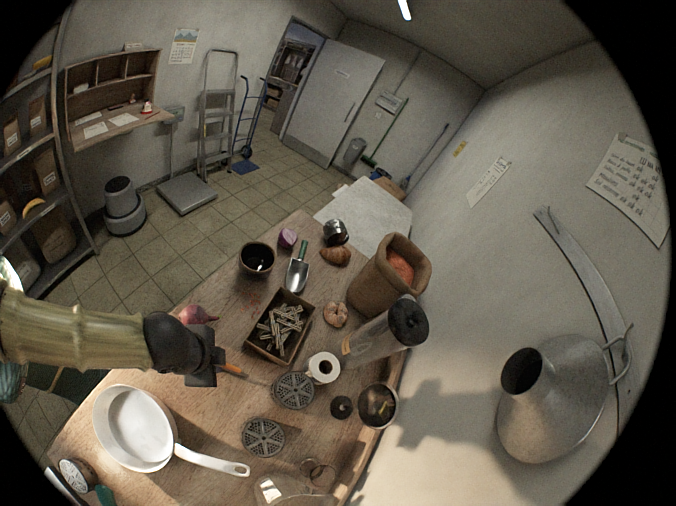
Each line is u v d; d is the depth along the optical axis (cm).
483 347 35.3
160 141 146.9
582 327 13.6
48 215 57.1
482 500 8.1
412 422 37.1
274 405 44.0
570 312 17.6
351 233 106.3
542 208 35.5
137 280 117.9
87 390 40.7
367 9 132.3
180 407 34.0
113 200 107.4
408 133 269.5
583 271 17.3
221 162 236.8
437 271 82.0
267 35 142.4
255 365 49.0
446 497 13.5
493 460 13.5
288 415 43.5
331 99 264.4
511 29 37.0
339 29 202.4
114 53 43.0
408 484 21.8
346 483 30.5
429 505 14.0
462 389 32.4
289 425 41.8
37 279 56.1
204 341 28.2
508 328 31.5
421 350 56.9
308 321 58.9
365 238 108.6
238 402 41.1
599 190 15.0
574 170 24.4
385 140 292.3
